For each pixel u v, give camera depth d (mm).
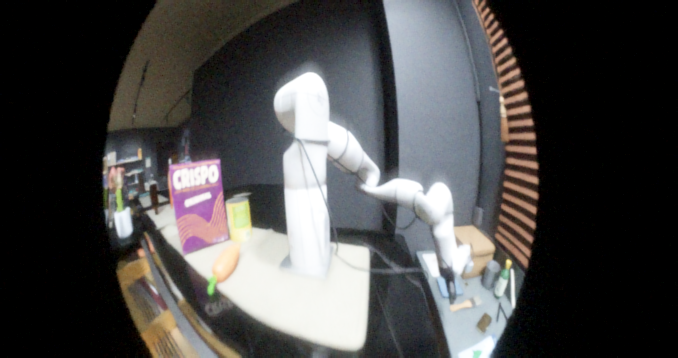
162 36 870
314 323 193
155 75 1445
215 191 383
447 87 635
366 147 1253
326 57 1253
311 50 1287
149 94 1801
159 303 237
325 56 1254
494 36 225
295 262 310
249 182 1714
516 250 225
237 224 407
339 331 178
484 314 252
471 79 556
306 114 261
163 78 1683
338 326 186
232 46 1603
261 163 1620
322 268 303
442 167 712
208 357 149
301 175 279
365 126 1233
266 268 315
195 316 269
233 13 1231
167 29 840
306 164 277
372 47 1109
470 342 211
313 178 285
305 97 255
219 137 1829
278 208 810
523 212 215
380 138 1205
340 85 1252
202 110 1938
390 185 475
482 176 589
